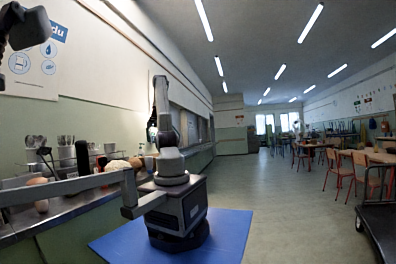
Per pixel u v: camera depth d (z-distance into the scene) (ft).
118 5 3.862
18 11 0.316
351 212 3.671
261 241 3.808
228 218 1.889
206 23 7.212
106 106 3.928
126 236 1.513
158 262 1.118
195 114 14.722
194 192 1.463
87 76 3.221
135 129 5.255
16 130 1.583
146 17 5.935
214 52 10.927
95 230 1.473
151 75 6.507
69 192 0.606
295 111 32.096
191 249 1.303
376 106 9.910
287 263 2.669
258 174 11.457
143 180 2.616
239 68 14.086
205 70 14.337
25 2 1.215
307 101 28.389
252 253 3.365
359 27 5.278
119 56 4.404
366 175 2.642
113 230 1.614
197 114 14.820
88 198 1.586
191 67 13.355
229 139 24.013
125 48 4.678
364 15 4.172
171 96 8.643
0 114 1.282
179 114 11.204
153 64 6.695
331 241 2.822
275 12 6.167
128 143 4.824
